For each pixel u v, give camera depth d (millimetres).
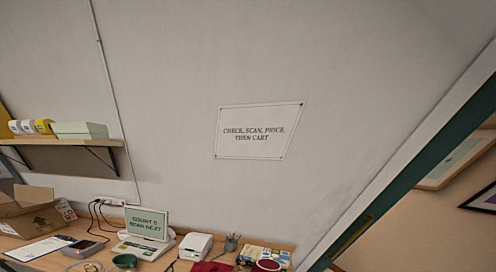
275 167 689
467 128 485
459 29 376
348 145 570
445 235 1209
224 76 551
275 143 631
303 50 464
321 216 768
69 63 670
